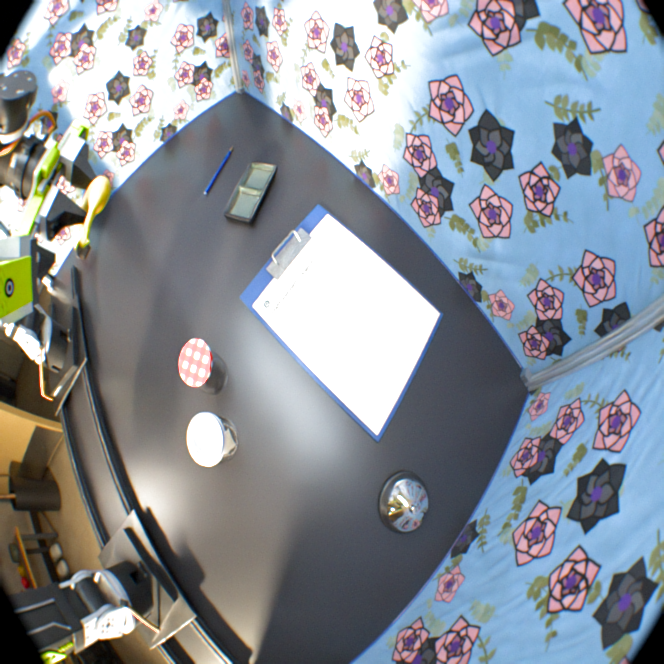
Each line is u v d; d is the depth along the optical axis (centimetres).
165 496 31.0
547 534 16.8
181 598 23.5
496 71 19.2
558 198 21.6
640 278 13.5
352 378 39.3
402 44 26.2
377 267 45.8
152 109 46.7
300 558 30.7
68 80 18.2
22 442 49.4
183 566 27.4
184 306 41.6
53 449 80.1
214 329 40.7
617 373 17.6
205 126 59.3
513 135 22.7
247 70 57.2
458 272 45.6
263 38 43.9
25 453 52.2
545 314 31.9
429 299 45.2
